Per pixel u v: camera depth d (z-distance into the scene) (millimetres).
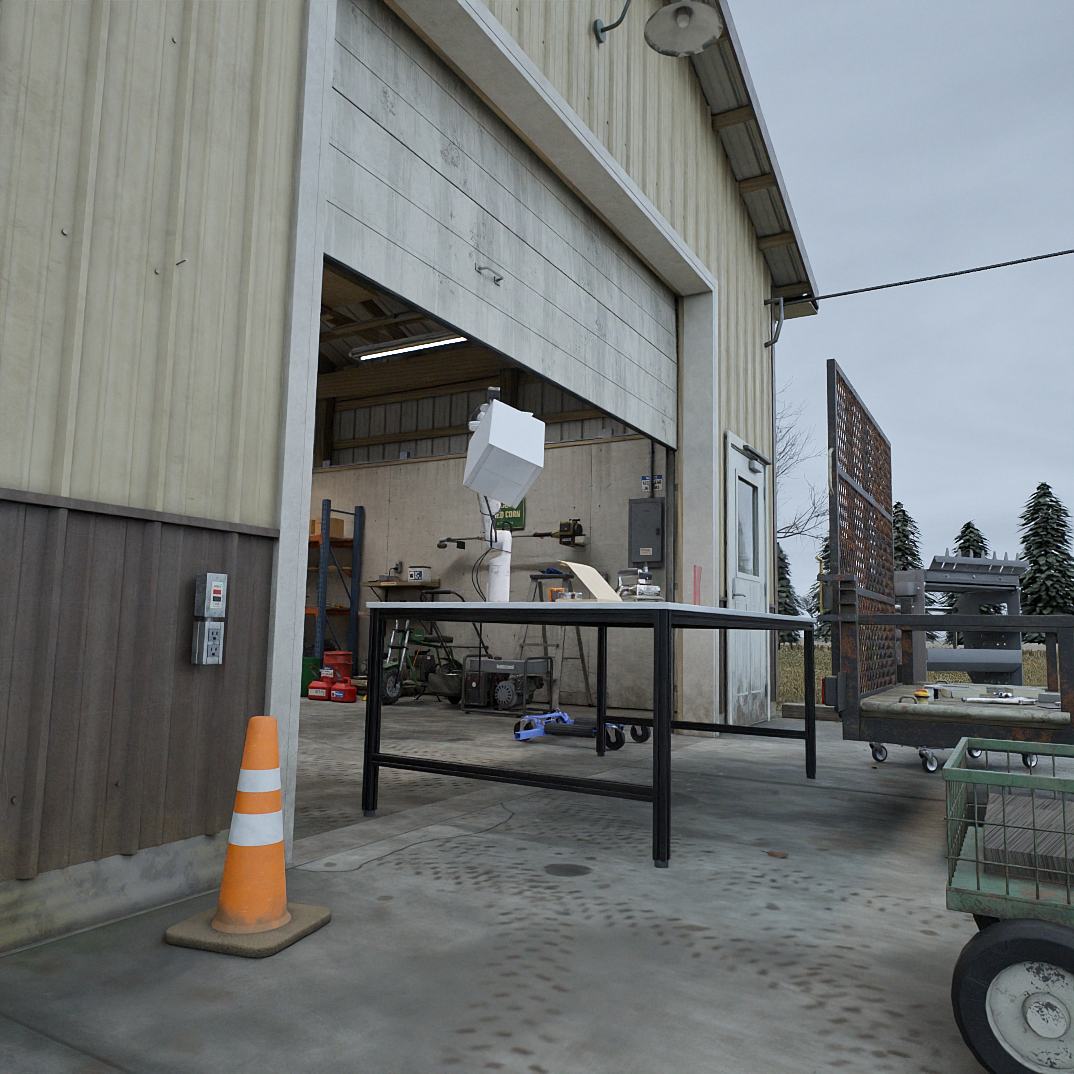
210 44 2197
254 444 2275
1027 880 1364
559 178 4471
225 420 2194
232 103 2251
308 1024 1397
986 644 4661
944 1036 1403
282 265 2387
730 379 6093
